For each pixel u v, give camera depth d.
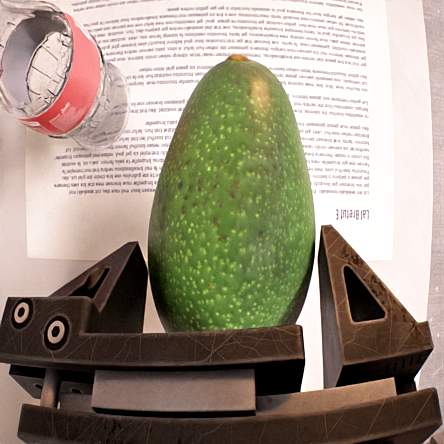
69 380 0.091
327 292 0.124
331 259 0.122
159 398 0.079
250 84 0.126
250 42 0.254
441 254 1.155
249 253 0.114
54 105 0.151
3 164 0.260
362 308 0.120
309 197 0.131
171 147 0.134
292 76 0.256
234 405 0.077
